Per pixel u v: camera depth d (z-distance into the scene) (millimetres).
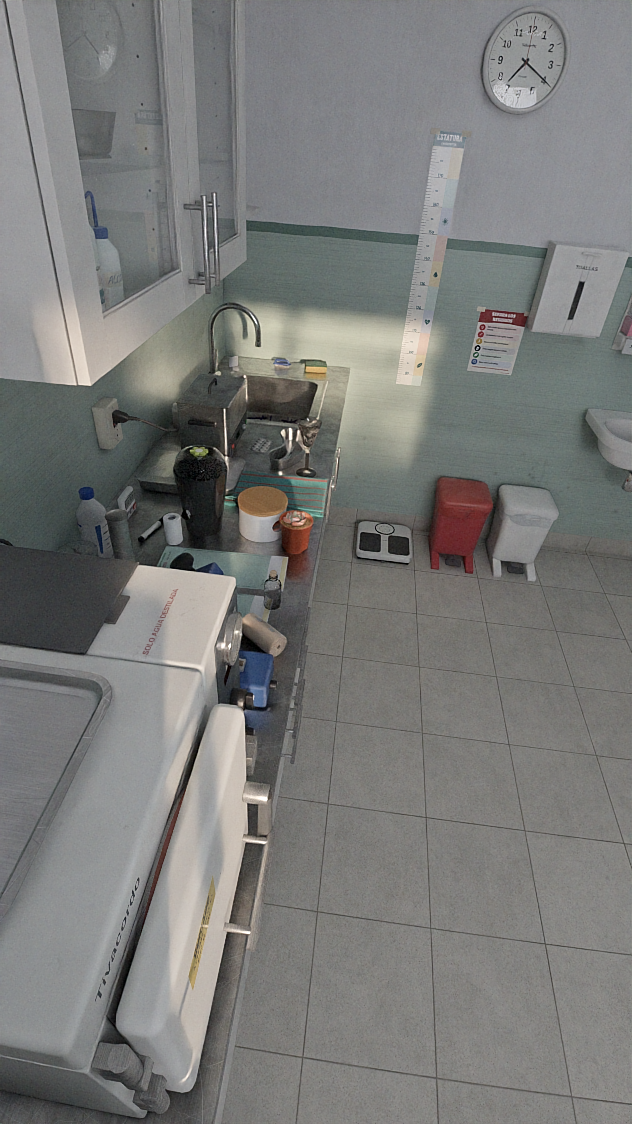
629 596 2809
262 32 1909
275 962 1467
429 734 2078
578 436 2701
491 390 2613
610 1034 1377
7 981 370
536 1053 1340
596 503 2917
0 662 568
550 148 2019
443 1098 1264
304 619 1240
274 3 1857
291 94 2011
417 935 1539
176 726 543
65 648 605
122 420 1431
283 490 1660
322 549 2960
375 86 1968
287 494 1643
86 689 564
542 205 2134
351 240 2292
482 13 1810
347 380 2468
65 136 594
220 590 706
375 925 1554
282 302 2479
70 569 711
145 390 1726
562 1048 1350
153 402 1806
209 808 522
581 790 1928
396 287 2385
